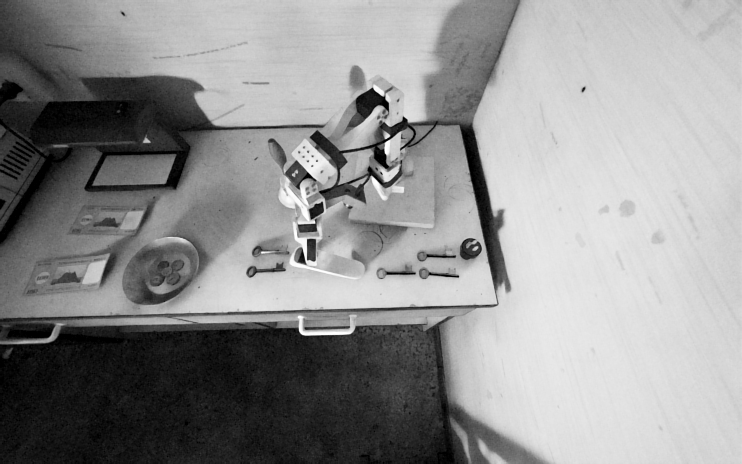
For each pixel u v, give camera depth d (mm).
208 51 531
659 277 248
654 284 253
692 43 218
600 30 305
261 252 543
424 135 683
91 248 553
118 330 1089
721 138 202
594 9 313
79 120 513
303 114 672
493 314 607
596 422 325
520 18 467
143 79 579
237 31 500
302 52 537
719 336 206
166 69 561
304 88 608
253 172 634
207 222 578
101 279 525
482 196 652
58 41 507
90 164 645
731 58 195
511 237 517
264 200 601
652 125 251
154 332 1102
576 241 350
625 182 280
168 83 589
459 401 883
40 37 500
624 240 282
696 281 220
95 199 603
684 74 224
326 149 344
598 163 313
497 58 556
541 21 410
